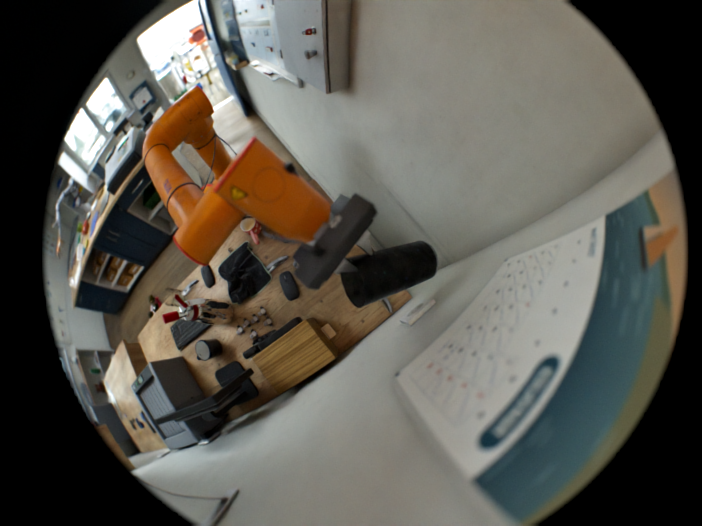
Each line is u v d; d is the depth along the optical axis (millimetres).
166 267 1331
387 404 184
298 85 677
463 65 217
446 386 139
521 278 194
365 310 691
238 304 649
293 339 536
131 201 729
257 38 559
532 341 103
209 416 319
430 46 226
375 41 292
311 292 695
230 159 581
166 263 1342
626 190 70
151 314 1125
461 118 314
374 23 243
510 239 372
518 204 329
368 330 672
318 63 383
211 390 373
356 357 483
